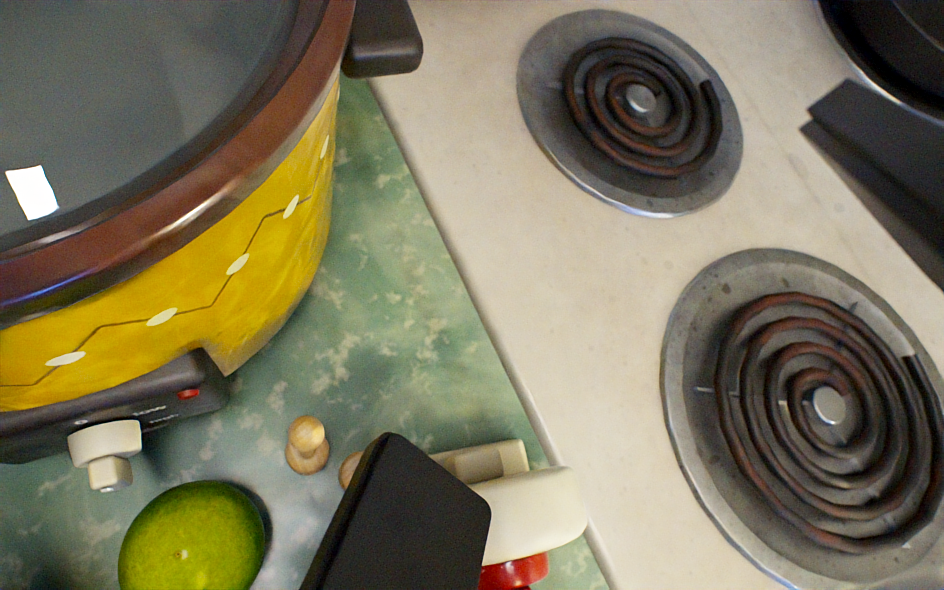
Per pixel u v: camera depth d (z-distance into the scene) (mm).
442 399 311
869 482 349
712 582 316
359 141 357
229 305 199
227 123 147
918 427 373
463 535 112
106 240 120
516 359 335
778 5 525
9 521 245
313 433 184
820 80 500
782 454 355
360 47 205
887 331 412
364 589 91
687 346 364
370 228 337
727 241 407
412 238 342
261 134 138
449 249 355
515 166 385
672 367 354
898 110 53
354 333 312
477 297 345
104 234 119
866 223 449
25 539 245
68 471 257
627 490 323
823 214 441
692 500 330
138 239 123
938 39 534
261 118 137
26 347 142
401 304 325
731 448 338
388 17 212
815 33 523
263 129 138
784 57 499
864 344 403
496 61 416
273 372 294
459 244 354
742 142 442
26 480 252
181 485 234
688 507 328
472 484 249
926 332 422
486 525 118
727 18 500
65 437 211
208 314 190
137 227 123
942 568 354
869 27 496
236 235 164
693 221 406
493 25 428
